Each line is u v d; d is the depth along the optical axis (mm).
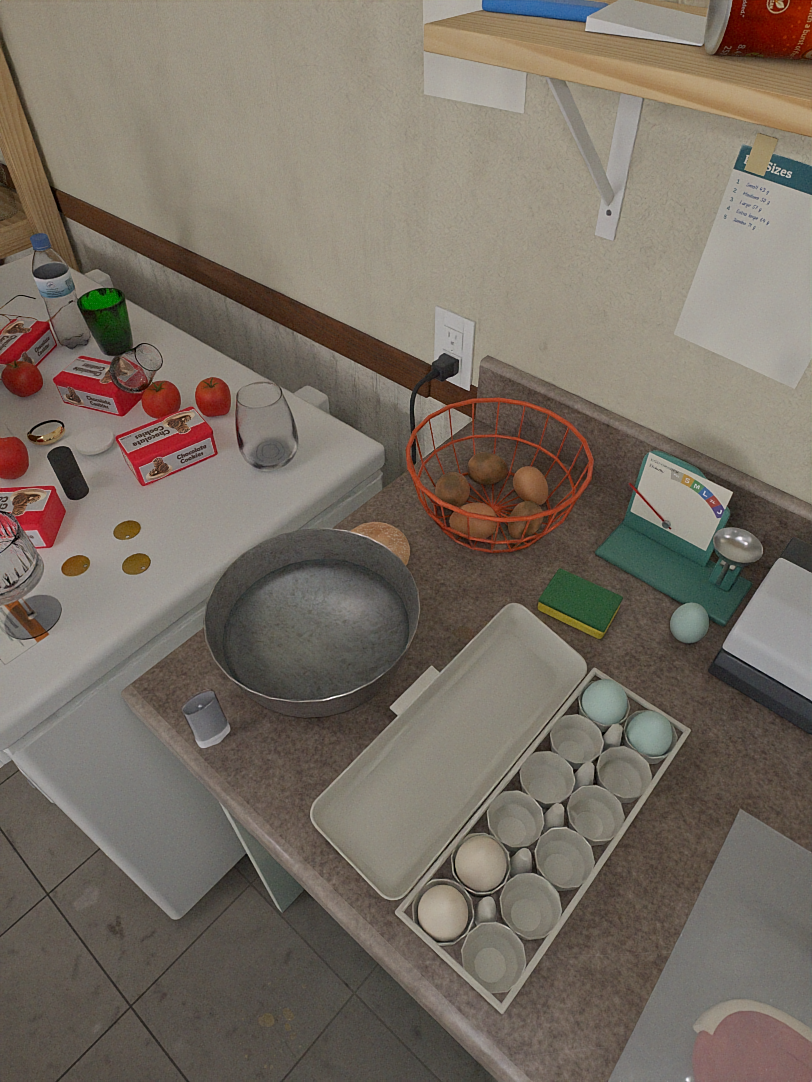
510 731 680
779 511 777
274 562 770
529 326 892
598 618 757
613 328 811
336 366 1228
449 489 864
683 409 810
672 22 500
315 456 1067
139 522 973
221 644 705
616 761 657
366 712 706
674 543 833
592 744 669
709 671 726
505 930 545
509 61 489
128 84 1161
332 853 612
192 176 1191
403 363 1083
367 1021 1278
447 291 952
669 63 436
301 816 635
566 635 769
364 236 997
